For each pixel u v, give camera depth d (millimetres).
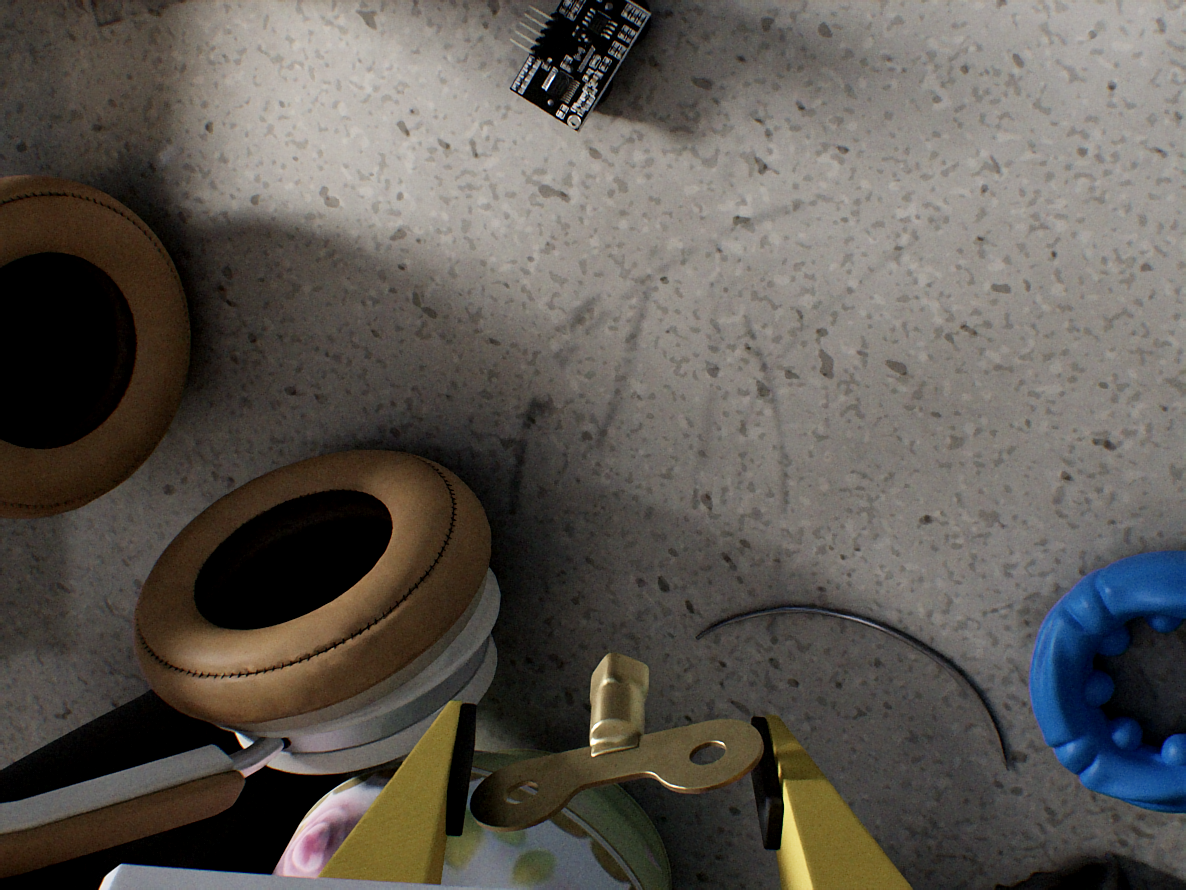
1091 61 486
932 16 497
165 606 541
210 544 562
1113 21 481
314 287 581
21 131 602
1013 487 525
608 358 555
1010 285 510
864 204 517
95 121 591
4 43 595
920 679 550
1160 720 529
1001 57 494
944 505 534
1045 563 528
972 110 500
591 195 543
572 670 588
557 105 524
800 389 538
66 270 571
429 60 548
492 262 559
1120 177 492
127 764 568
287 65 563
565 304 555
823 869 239
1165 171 487
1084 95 489
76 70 588
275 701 513
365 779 557
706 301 540
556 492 573
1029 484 524
